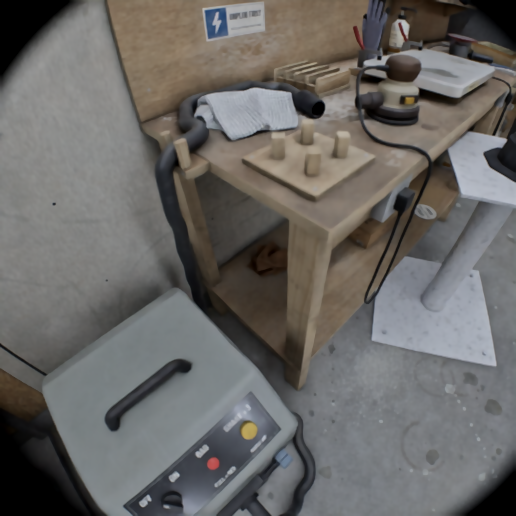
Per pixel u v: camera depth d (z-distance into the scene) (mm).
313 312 645
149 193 792
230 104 645
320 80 697
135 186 749
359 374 1096
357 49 1061
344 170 458
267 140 564
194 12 588
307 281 556
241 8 657
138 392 481
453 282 1101
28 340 728
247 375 550
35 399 839
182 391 529
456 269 1054
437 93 737
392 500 801
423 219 1369
